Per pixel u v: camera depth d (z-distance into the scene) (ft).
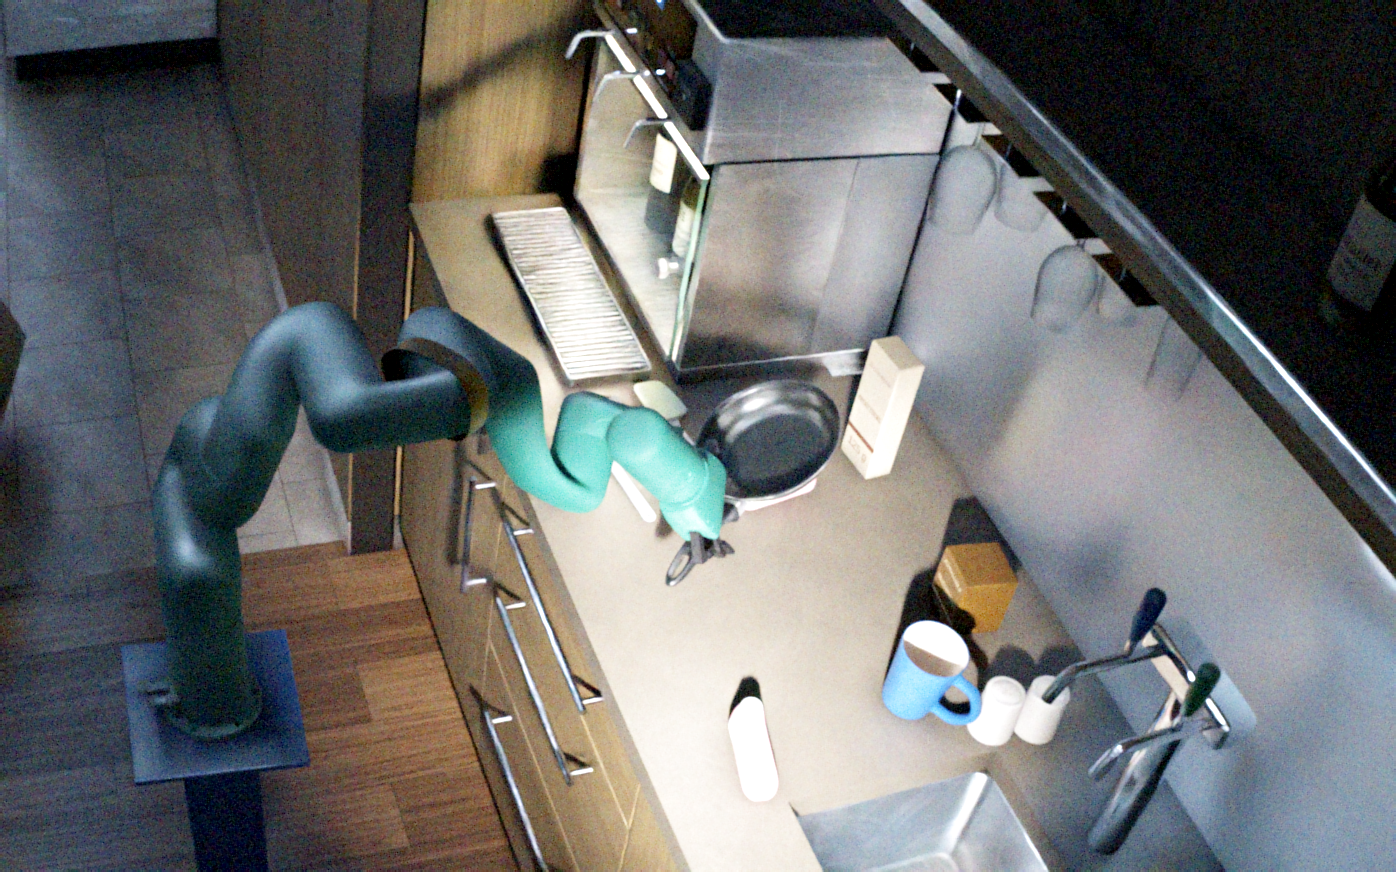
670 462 5.780
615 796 6.686
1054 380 6.853
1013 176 6.930
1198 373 5.920
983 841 6.549
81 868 8.430
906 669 6.226
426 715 9.784
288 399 5.116
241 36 13.436
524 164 9.050
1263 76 5.366
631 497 7.164
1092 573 6.755
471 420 5.052
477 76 8.520
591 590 6.714
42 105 14.537
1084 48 5.823
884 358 7.203
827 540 7.193
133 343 12.025
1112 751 5.132
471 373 5.028
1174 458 6.126
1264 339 4.442
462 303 8.102
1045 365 6.903
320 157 9.875
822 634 6.738
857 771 6.191
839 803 6.187
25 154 13.835
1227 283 4.648
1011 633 6.924
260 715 6.068
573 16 8.479
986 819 6.507
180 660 5.690
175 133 14.467
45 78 14.942
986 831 6.517
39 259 12.653
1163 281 4.624
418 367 5.084
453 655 9.404
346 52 8.676
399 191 8.851
